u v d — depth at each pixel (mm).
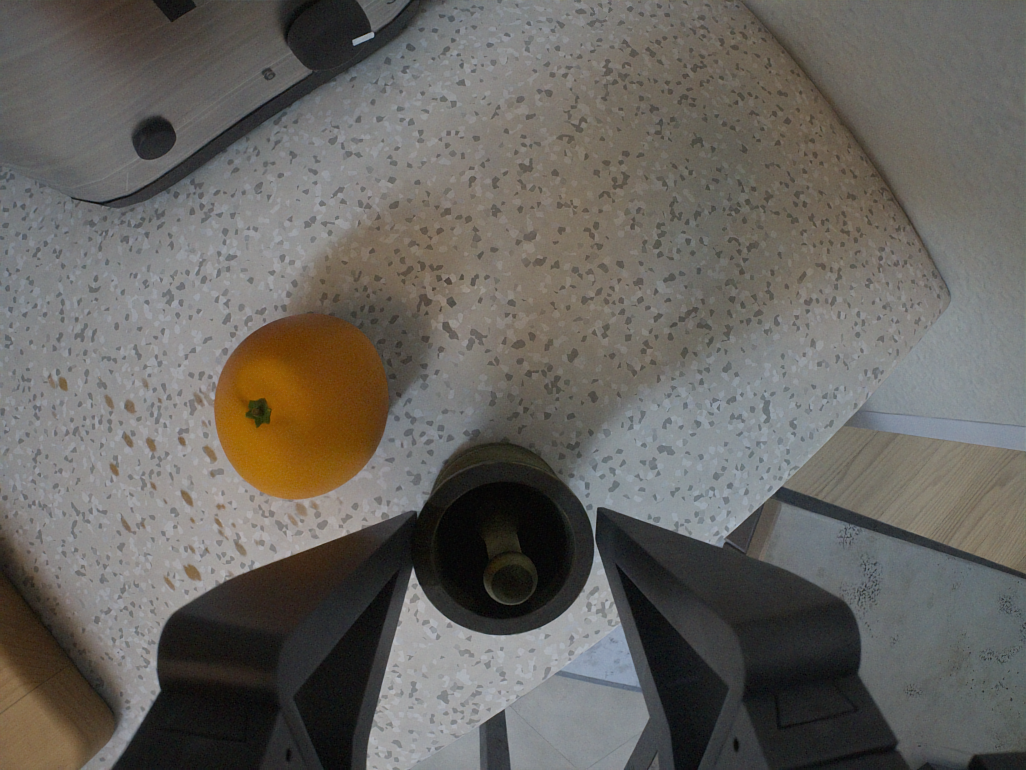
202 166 168
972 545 1219
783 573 85
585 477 182
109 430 166
